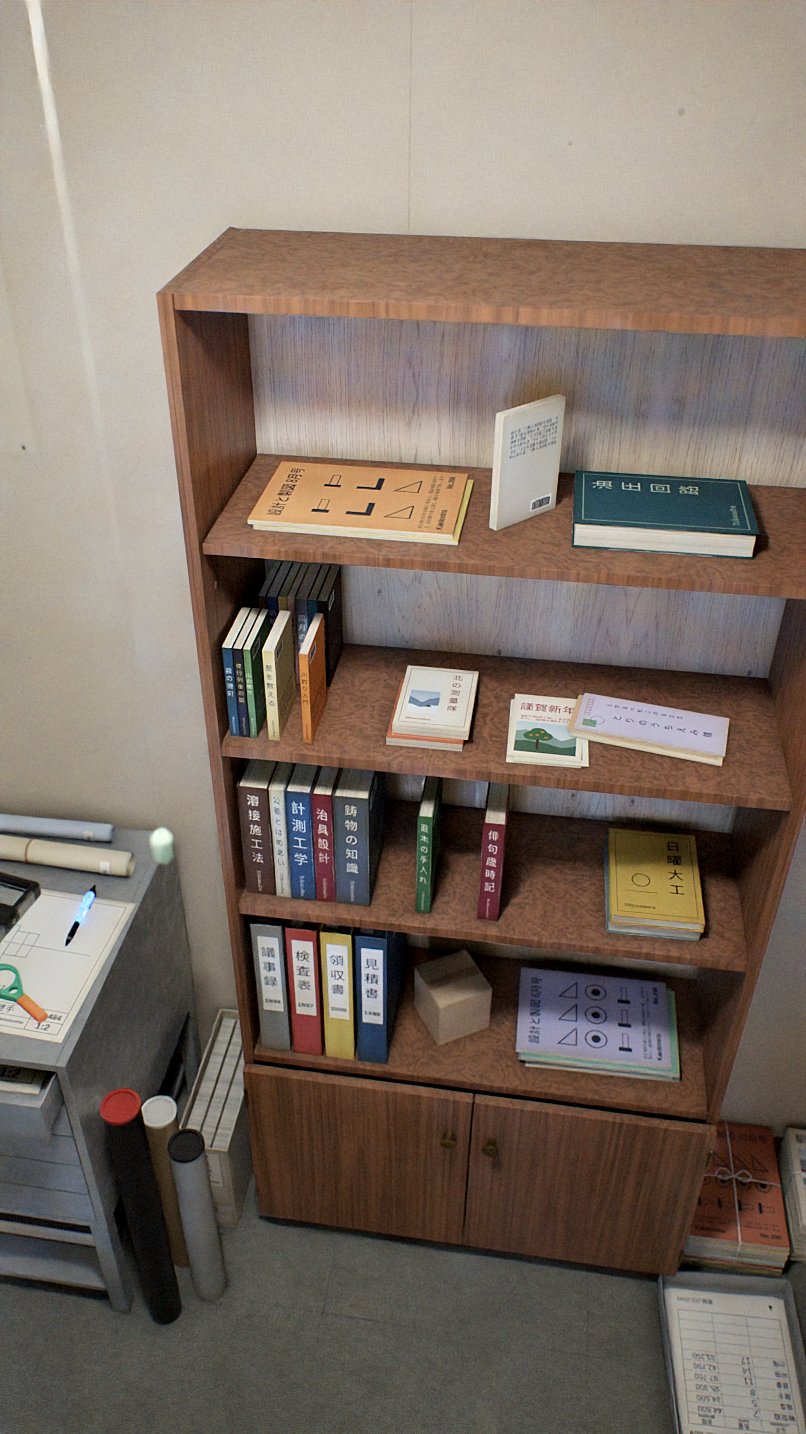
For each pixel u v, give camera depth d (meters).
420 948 2.221
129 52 1.405
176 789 2.110
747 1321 2.157
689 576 1.362
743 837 1.829
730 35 1.297
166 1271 2.069
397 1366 2.101
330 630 1.696
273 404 1.622
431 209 1.455
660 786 1.542
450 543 1.428
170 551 1.813
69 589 1.887
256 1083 2.031
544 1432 2.010
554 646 1.781
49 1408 2.044
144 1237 1.983
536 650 1.791
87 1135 1.852
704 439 1.553
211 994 2.441
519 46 1.336
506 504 1.449
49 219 1.539
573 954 2.170
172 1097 2.481
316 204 1.474
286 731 1.646
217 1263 2.143
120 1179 1.890
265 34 1.371
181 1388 2.071
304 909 1.797
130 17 1.383
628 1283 2.224
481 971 2.173
